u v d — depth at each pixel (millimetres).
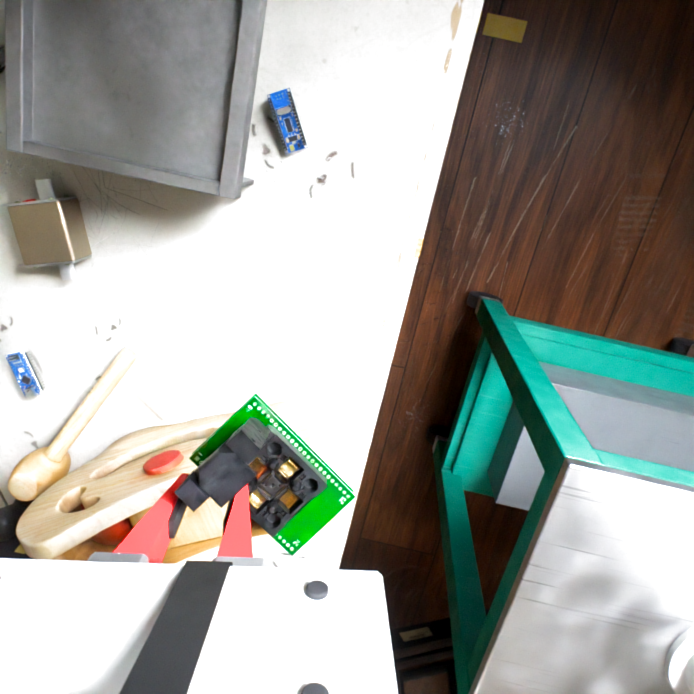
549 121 1078
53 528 400
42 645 130
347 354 498
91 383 531
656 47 1020
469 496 1375
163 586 150
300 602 148
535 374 753
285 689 123
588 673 617
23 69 364
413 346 1257
